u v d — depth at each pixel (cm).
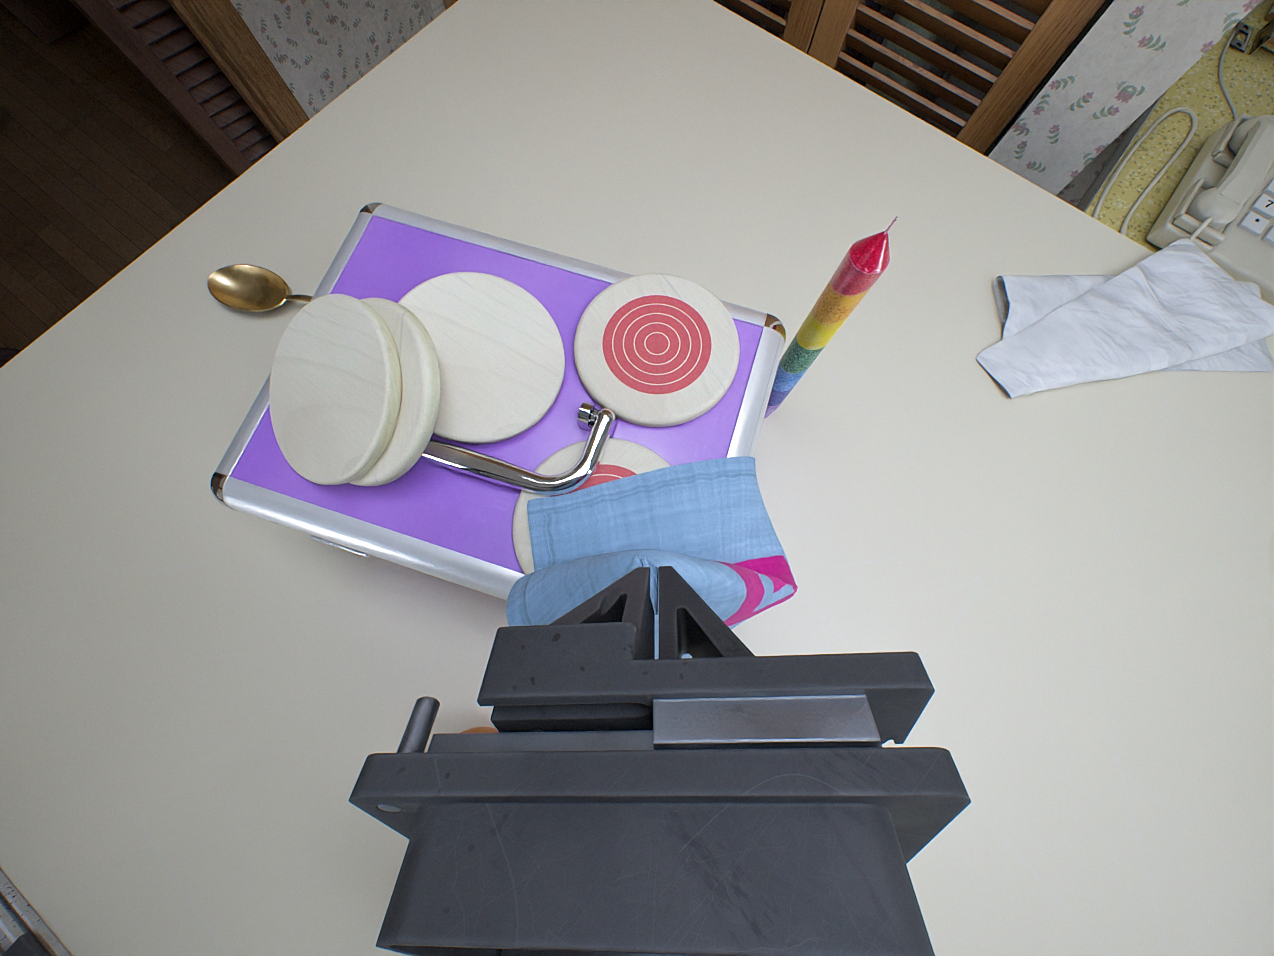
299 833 38.5
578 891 7.3
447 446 26.1
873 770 7.7
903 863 7.3
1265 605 43.7
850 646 42.4
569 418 28.4
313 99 105.7
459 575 26.3
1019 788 39.8
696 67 58.9
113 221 150.4
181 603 42.7
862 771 7.7
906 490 46.0
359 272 30.7
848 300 28.3
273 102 99.2
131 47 96.4
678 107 57.3
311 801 39.0
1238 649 42.8
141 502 44.9
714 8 61.4
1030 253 52.8
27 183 153.5
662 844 7.6
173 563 43.5
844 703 8.8
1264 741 40.9
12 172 154.5
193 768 39.5
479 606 42.9
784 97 57.9
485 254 31.2
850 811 7.6
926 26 60.8
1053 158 59.2
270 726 40.3
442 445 26.1
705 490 26.6
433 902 7.4
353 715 40.6
